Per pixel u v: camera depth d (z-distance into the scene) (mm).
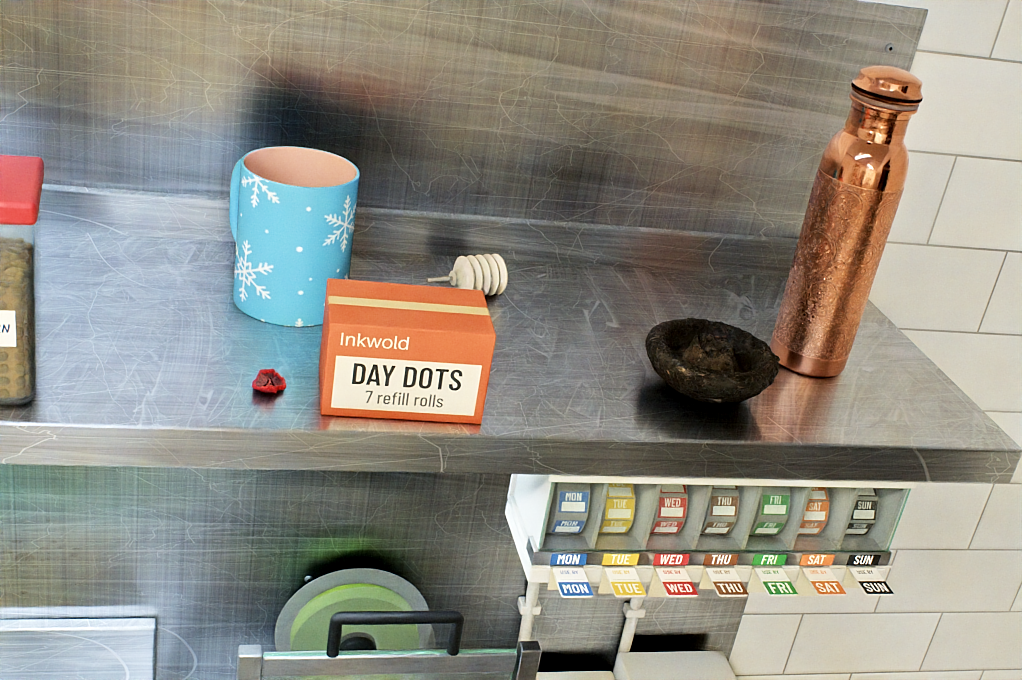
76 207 1085
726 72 1158
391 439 881
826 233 1009
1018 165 1277
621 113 1157
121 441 839
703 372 952
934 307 1343
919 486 1466
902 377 1094
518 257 1194
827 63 1173
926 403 1055
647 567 993
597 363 1026
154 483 1250
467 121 1131
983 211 1296
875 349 1140
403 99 1109
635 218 1213
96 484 1238
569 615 1448
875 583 1020
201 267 1072
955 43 1196
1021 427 1453
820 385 1054
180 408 863
